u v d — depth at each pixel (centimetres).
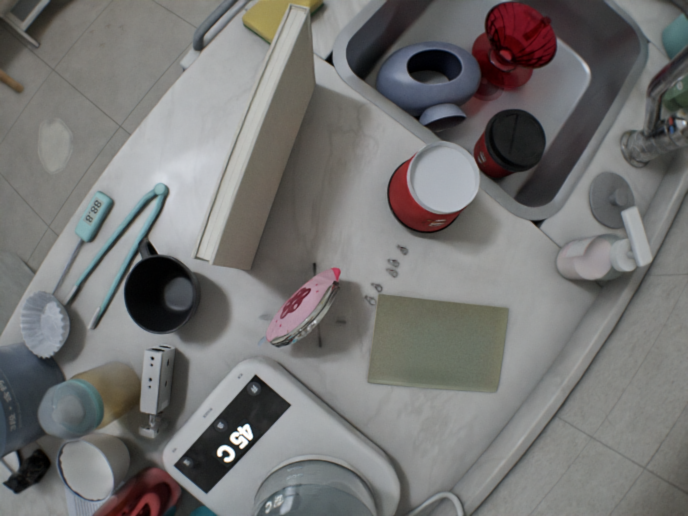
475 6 73.5
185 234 56.9
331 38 57.8
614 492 32.6
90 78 143.9
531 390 56.3
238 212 41.5
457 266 56.8
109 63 144.0
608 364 47.3
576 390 50.0
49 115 143.4
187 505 55.7
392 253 56.8
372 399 56.2
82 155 142.9
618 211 56.4
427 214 47.0
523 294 56.7
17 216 142.2
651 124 48.9
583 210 57.1
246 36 57.8
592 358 50.5
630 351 44.8
